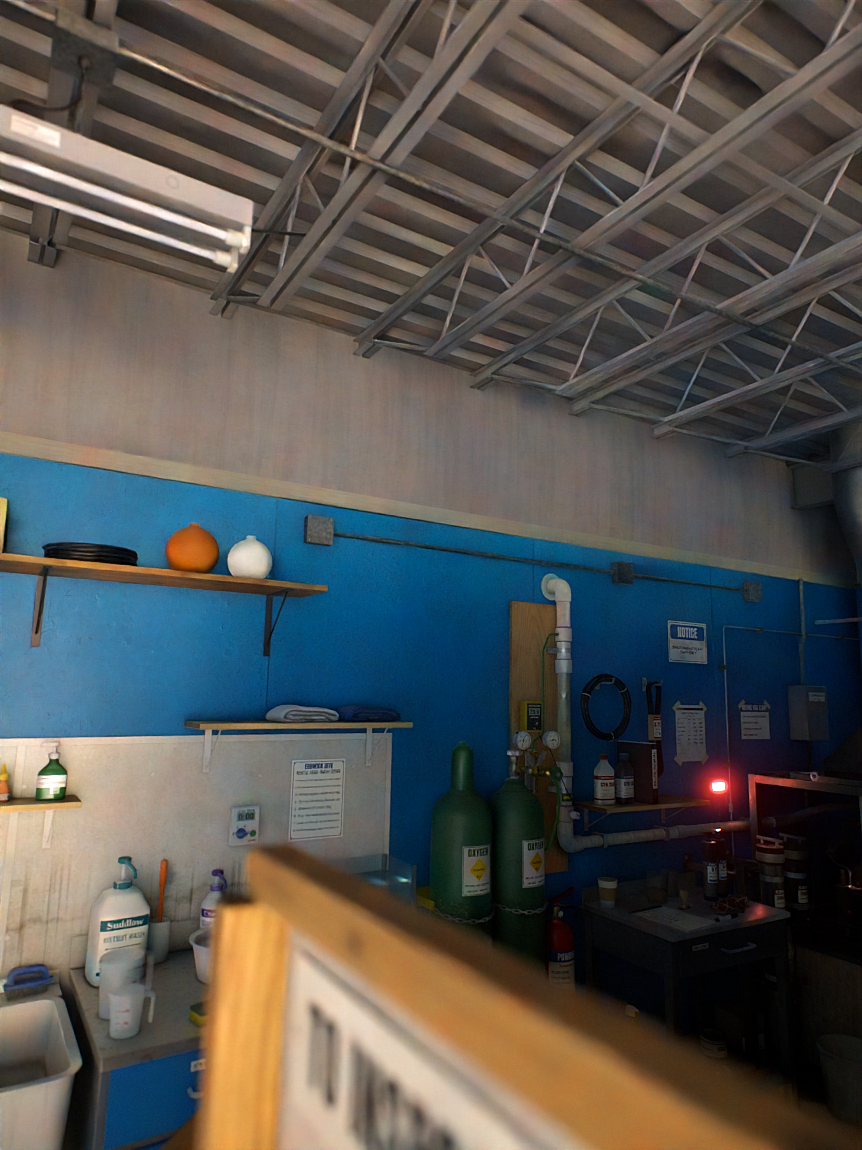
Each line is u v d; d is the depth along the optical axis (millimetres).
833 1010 3379
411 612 3006
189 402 2800
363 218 2420
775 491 4687
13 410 2488
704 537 4285
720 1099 249
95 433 2613
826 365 2701
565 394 2986
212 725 2346
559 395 3831
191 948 2411
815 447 4476
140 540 2488
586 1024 301
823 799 4298
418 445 3308
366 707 2668
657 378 3562
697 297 2821
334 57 1845
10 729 2234
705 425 4190
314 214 2376
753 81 1851
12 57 1878
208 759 2513
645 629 3703
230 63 1871
